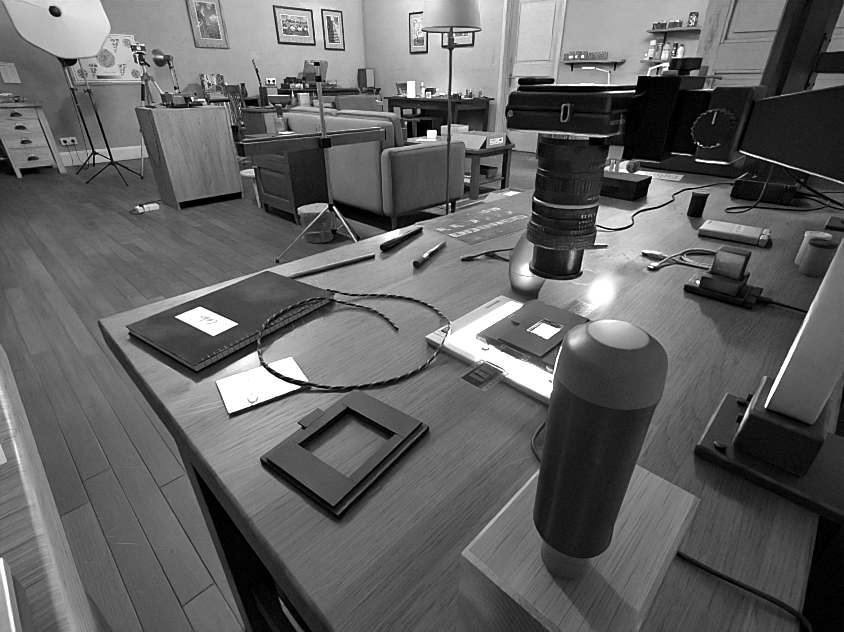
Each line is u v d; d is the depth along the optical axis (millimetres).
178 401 421
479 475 343
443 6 2467
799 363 308
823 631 334
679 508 184
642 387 108
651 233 877
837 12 817
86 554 1051
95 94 5691
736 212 990
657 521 178
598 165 374
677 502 186
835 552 387
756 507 317
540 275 429
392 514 312
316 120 3300
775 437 327
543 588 155
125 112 5977
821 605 362
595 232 407
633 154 330
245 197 4205
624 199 1115
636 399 110
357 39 8093
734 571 276
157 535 1095
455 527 303
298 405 416
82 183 4767
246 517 311
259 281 644
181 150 3645
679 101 306
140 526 1117
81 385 1630
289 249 2698
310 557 284
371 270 709
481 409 411
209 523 717
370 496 325
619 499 130
